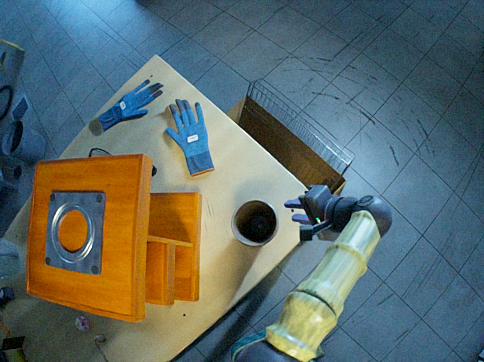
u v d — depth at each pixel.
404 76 1.783
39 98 2.314
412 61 1.800
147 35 2.229
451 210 1.531
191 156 0.920
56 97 2.262
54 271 0.531
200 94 0.983
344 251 0.443
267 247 0.826
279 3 2.092
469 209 1.508
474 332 1.308
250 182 0.880
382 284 1.509
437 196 1.568
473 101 1.657
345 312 1.506
